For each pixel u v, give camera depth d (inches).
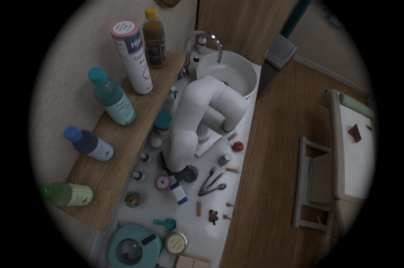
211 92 16.22
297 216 61.89
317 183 61.73
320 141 81.58
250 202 65.26
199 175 32.53
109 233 26.23
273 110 84.94
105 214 13.55
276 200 66.81
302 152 73.78
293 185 70.33
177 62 21.46
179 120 16.70
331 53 88.59
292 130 81.69
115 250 22.32
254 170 70.82
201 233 28.44
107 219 13.43
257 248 58.46
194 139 17.31
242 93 40.61
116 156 15.72
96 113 16.27
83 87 13.22
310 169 70.42
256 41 40.69
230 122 18.92
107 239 25.76
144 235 23.90
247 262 56.02
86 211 13.36
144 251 22.92
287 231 62.17
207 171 33.05
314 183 63.47
